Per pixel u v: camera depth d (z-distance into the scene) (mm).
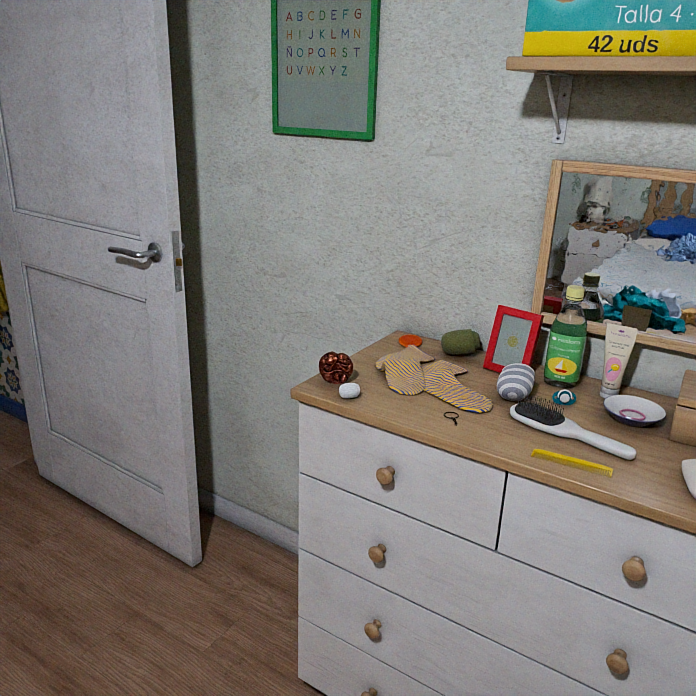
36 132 1867
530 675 1183
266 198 1760
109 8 1548
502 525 1121
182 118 1844
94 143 1727
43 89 1790
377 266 1627
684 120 1173
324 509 1356
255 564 2057
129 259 1764
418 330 1615
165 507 2016
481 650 1230
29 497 2353
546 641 1141
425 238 1530
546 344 1441
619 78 1210
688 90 1156
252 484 2146
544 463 1057
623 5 1037
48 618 1825
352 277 1679
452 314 1549
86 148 1753
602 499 993
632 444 1124
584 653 1105
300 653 1546
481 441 1118
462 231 1473
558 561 1080
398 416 1195
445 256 1515
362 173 1573
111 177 1726
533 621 1144
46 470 2429
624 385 1356
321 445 1306
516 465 1059
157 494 2022
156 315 1764
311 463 1337
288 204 1725
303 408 1304
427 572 1248
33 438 2417
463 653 1258
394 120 1486
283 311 1846
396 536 1265
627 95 1211
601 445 1094
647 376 1340
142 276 1752
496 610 1182
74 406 2191
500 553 1146
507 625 1178
